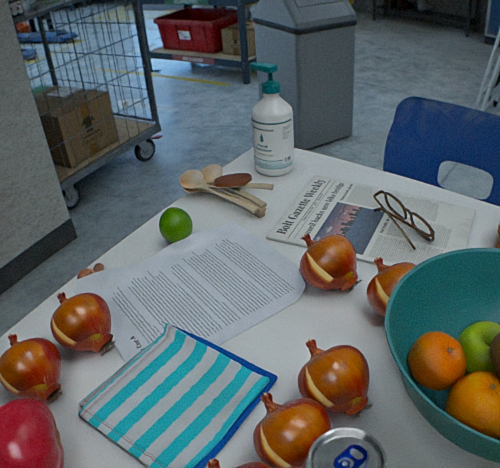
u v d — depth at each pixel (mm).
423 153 1107
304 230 812
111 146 2328
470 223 806
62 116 2045
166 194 2351
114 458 561
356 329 669
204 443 555
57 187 1977
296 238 798
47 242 2045
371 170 945
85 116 2145
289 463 494
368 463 363
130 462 557
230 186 854
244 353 653
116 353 667
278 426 490
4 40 1503
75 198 2321
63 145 2130
